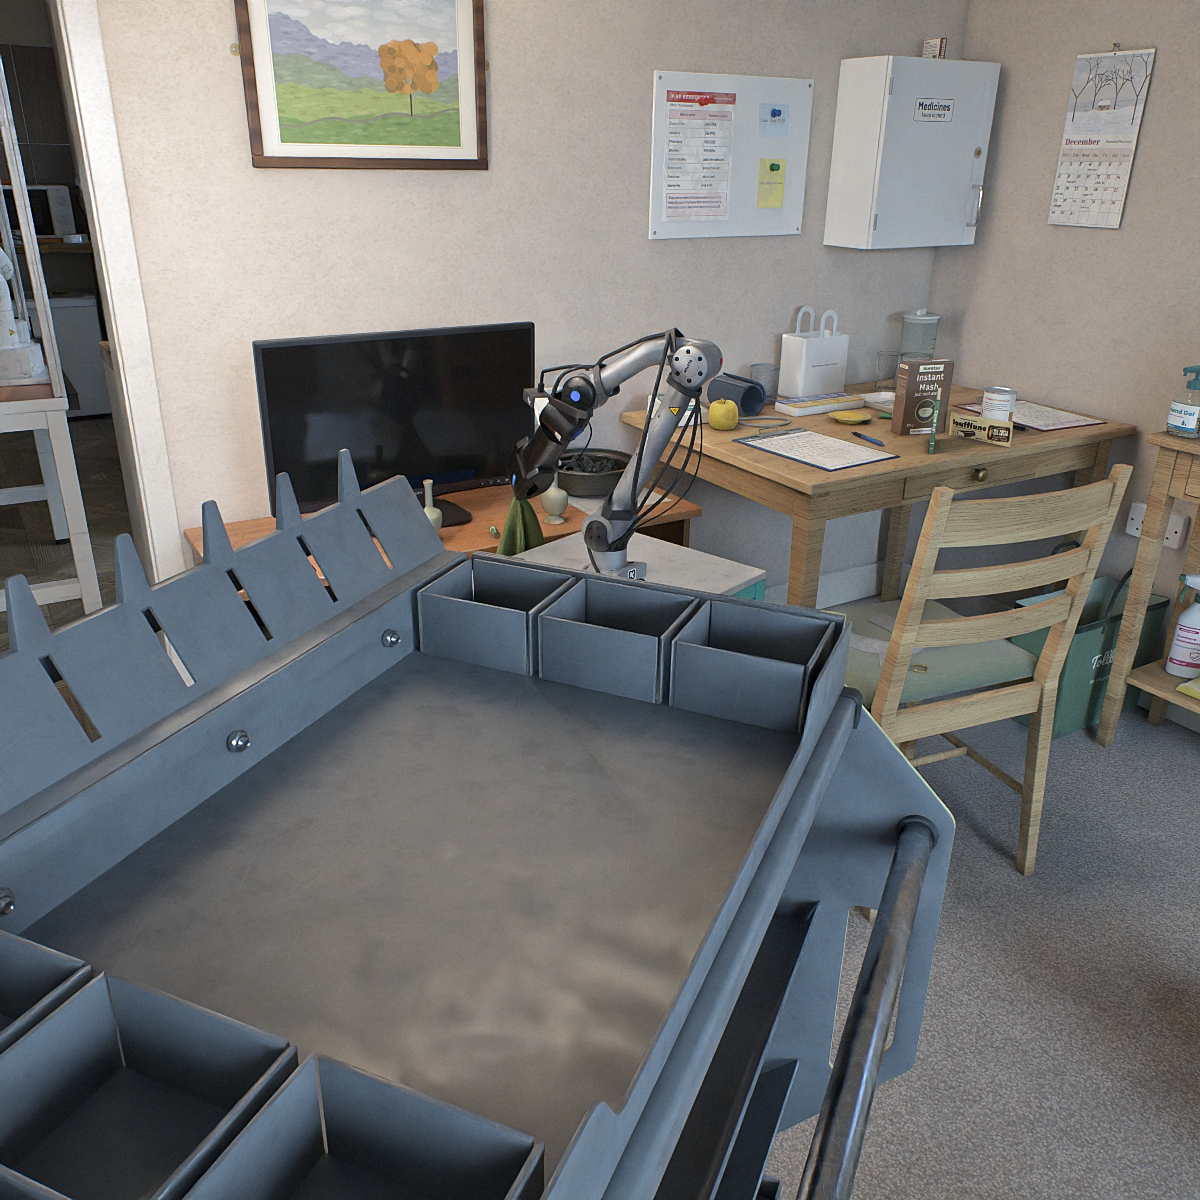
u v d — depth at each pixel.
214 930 0.583
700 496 3.056
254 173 2.156
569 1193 0.397
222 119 2.093
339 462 0.886
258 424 2.333
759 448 2.455
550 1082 0.491
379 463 2.281
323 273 2.293
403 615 0.887
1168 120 2.538
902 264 3.146
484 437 2.389
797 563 2.347
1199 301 2.554
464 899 0.609
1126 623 2.556
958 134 2.840
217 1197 0.387
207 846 0.652
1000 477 2.573
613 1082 0.491
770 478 2.313
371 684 0.852
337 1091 0.433
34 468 4.836
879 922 0.772
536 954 0.568
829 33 2.741
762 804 0.702
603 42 2.438
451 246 2.419
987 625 1.871
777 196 2.821
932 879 0.904
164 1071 0.480
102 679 0.659
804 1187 0.575
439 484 2.374
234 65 2.072
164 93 2.028
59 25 1.922
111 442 5.279
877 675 2.003
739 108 2.671
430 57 2.247
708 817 0.688
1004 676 2.056
